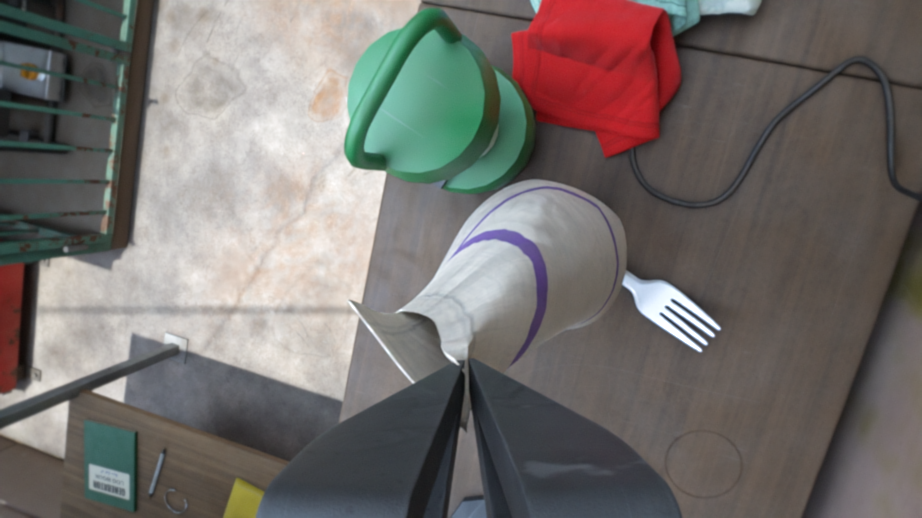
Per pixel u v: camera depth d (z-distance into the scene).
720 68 0.431
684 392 0.470
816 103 0.419
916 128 0.407
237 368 1.567
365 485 0.070
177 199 1.536
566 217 0.290
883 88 0.405
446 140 0.287
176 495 1.248
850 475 0.455
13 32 1.119
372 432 0.088
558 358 0.491
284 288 1.498
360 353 0.534
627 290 0.470
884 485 0.411
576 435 0.086
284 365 1.531
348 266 1.447
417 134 0.286
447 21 0.255
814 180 0.427
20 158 1.566
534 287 0.197
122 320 1.635
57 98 1.447
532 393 0.109
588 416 0.492
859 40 0.407
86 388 1.291
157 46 1.487
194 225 1.535
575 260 0.253
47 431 1.762
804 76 0.419
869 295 0.429
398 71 0.240
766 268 0.443
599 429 0.088
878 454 0.427
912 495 0.380
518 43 0.454
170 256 1.567
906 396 0.412
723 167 0.440
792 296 0.441
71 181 1.344
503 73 0.416
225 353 1.569
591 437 0.085
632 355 0.476
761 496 0.468
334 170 1.420
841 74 0.416
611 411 0.487
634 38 0.394
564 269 0.233
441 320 0.169
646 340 0.472
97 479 1.283
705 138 0.440
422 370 0.168
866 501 0.427
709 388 0.465
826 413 0.447
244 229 1.502
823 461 0.454
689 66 0.436
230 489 1.211
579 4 0.416
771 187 0.434
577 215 0.313
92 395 1.266
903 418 0.409
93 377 1.316
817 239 0.432
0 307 1.578
